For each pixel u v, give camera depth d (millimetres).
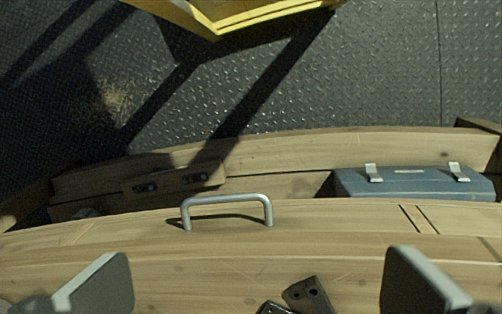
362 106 585
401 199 250
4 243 576
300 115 707
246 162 704
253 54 660
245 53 670
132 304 112
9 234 615
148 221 420
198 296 263
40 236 530
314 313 213
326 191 635
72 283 87
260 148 662
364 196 479
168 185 822
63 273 328
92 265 97
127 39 794
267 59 650
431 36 344
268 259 209
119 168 898
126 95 931
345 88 582
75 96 1012
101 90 956
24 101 1111
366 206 266
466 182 337
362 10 413
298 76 636
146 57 812
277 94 704
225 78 749
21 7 833
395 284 59
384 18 392
